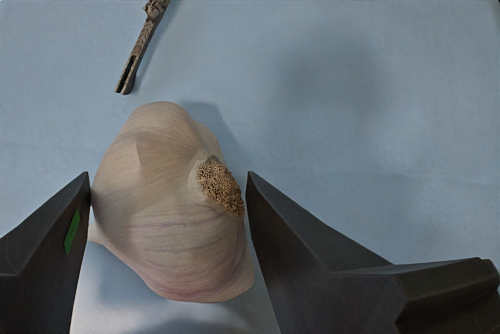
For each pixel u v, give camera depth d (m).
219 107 0.168
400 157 0.177
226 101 0.169
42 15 0.158
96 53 0.163
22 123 0.152
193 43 0.171
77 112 0.158
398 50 0.186
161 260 0.105
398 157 0.177
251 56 0.174
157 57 0.168
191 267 0.104
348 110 0.177
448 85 0.188
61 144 0.156
